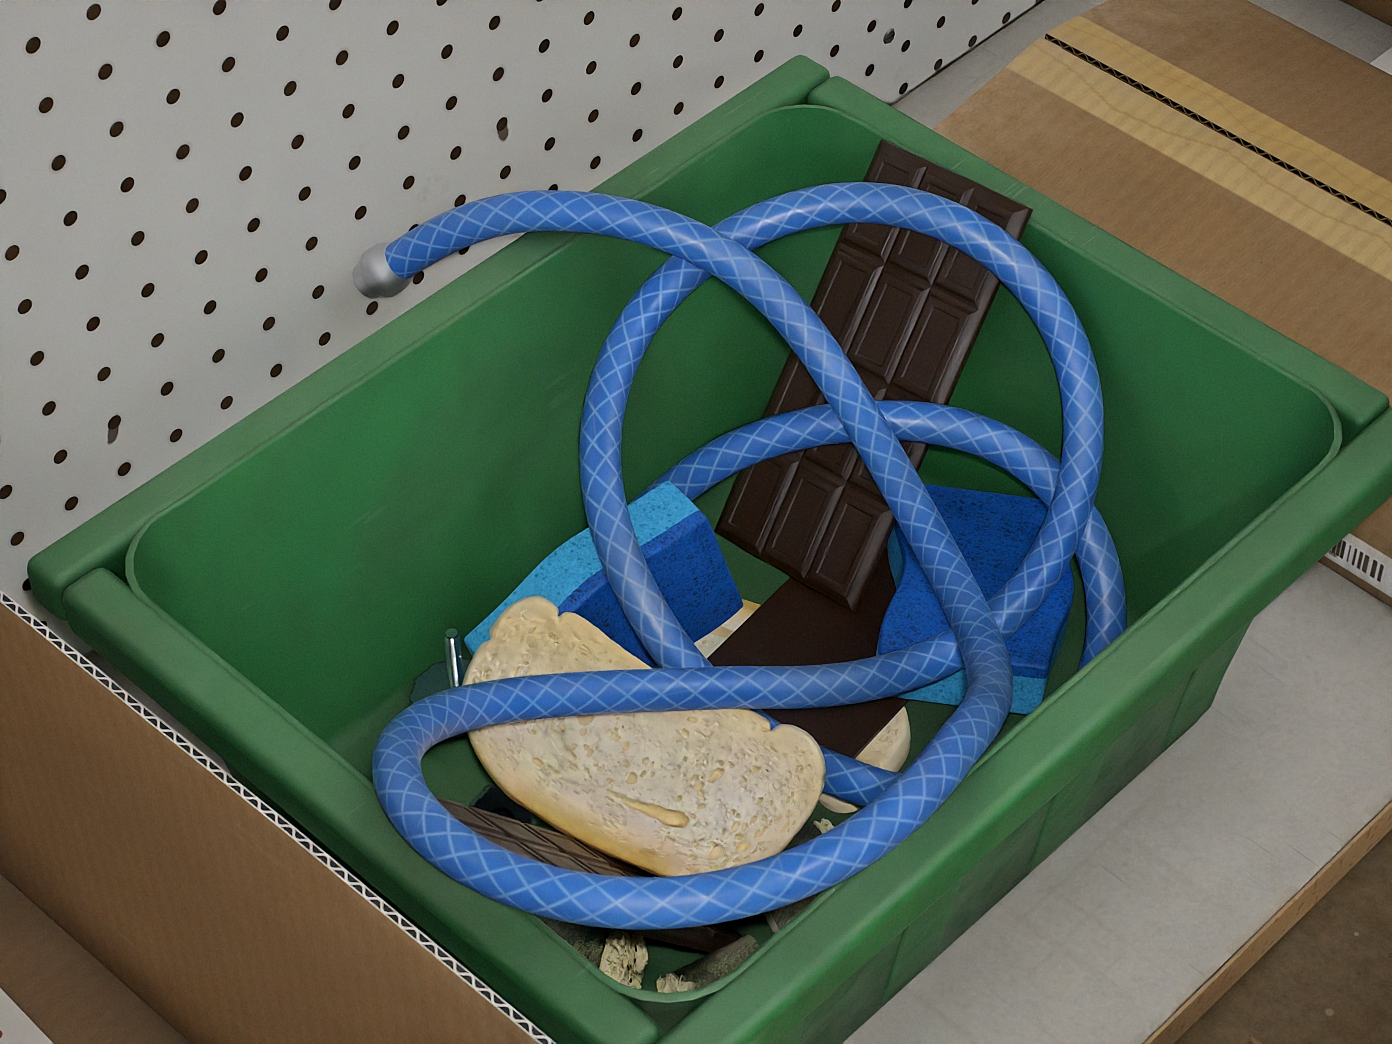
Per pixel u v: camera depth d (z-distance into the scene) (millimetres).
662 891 874
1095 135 1266
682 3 1250
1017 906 1093
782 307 1117
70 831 1014
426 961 844
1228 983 1086
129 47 1025
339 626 1118
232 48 1063
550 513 1181
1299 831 1116
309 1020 947
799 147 1190
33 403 1083
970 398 1196
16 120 1004
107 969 1072
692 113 1298
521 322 1122
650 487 1160
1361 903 1423
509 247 1124
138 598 1003
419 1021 876
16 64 990
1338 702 1159
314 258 1158
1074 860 1107
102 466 1129
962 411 1133
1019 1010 1062
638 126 1273
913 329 1150
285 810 961
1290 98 1285
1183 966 1074
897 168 1156
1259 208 1230
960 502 1179
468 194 1209
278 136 1105
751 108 1180
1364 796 1127
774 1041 898
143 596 1003
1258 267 1211
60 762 979
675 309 1186
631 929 968
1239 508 1117
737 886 876
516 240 1127
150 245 1085
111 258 1073
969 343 1139
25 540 1119
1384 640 1181
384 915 848
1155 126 1265
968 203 1140
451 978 838
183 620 1052
